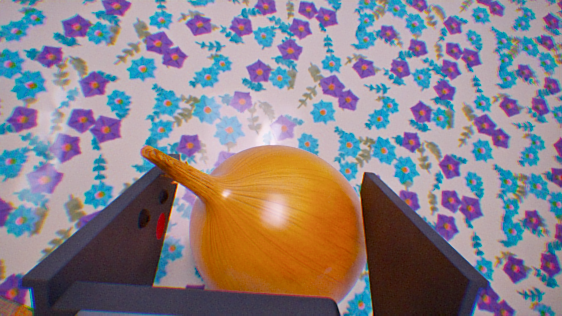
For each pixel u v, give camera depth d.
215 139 0.196
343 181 0.136
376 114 0.220
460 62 0.245
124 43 0.203
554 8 0.280
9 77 0.185
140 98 0.195
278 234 0.109
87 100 0.189
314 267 0.113
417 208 0.207
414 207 0.206
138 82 0.197
